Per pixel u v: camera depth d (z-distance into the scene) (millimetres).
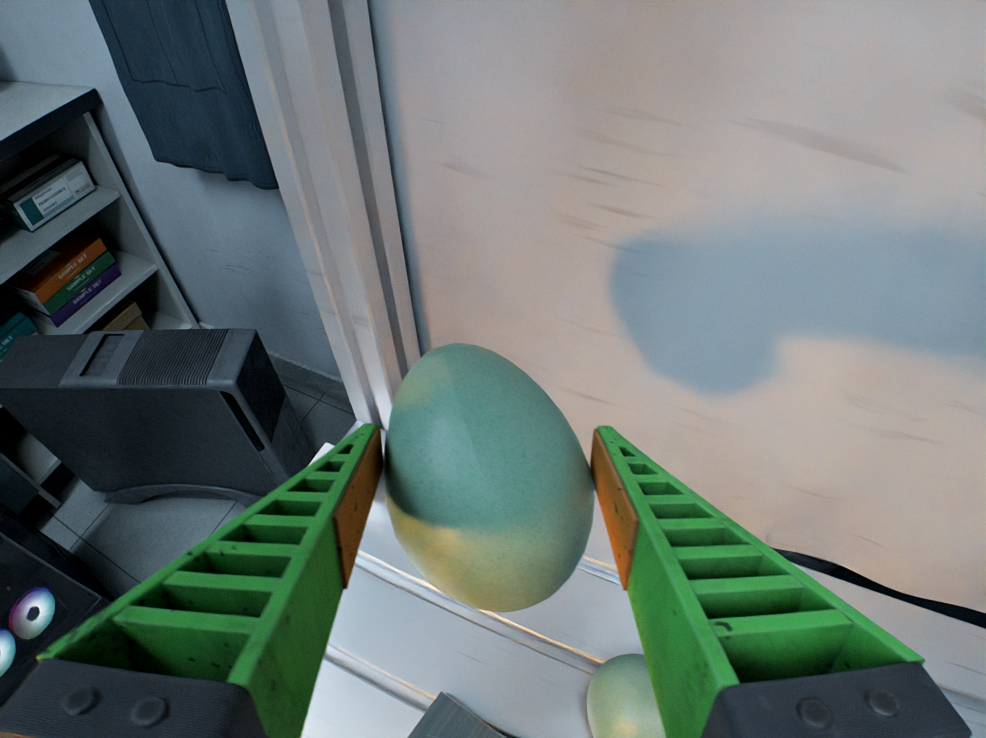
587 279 262
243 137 831
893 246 187
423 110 237
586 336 290
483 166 243
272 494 110
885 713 58
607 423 339
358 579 348
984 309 183
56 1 875
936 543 287
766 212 203
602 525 373
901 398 229
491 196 253
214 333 1037
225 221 1176
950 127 150
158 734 55
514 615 333
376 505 383
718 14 158
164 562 1219
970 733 55
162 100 850
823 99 164
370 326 296
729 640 75
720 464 326
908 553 305
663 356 281
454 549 129
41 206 1100
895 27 139
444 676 309
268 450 1133
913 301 196
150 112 882
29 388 967
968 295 182
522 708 298
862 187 179
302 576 87
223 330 1041
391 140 256
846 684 64
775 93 170
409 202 281
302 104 203
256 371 1054
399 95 236
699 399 294
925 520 281
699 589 84
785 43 157
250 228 1153
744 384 272
